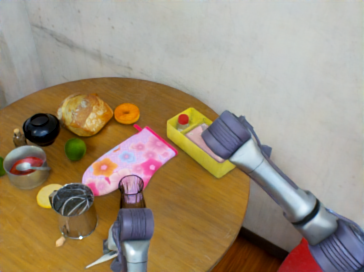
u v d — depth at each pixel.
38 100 1.593
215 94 1.591
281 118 1.473
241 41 1.377
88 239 1.167
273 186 0.746
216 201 1.274
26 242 1.156
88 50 1.891
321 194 1.583
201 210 1.249
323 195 1.580
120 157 1.360
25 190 1.284
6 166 1.285
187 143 1.375
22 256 1.126
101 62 1.888
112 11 1.648
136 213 0.872
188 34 1.491
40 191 1.271
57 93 1.627
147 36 1.617
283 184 0.745
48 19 1.928
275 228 1.873
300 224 0.762
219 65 1.493
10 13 1.921
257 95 1.474
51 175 1.329
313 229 0.747
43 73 2.247
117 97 1.620
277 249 1.948
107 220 1.214
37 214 1.222
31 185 1.274
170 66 1.642
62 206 1.191
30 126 1.358
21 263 1.111
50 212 1.228
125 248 0.855
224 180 1.335
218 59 1.479
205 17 1.403
